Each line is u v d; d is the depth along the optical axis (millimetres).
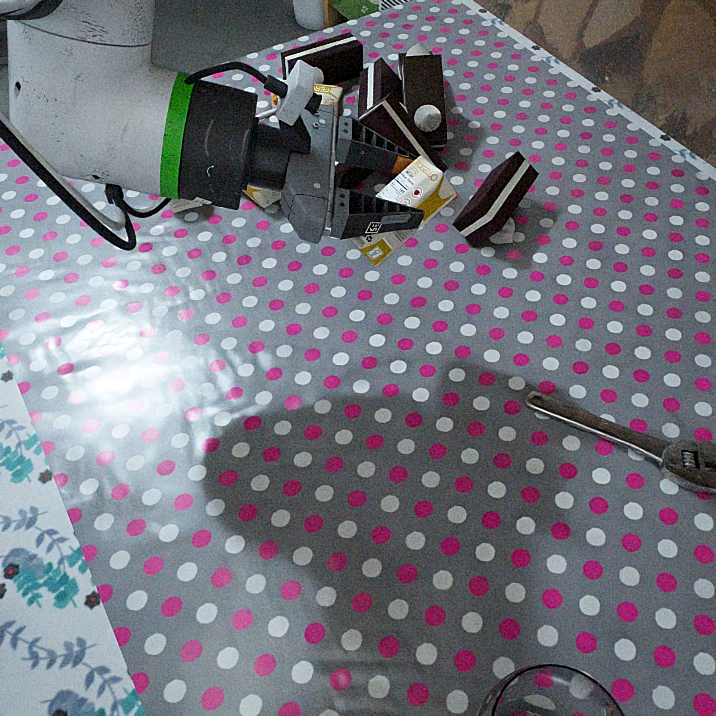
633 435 670
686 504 638
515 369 731
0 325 773
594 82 1038
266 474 661
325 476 659
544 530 625
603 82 1023
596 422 680
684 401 705
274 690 549
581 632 572
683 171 918
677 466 645
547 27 1071
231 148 536
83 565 611
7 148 962
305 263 825
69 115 509
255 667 559
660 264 818
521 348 747
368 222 572
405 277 810
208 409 705
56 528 632
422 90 910
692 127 925
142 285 807
